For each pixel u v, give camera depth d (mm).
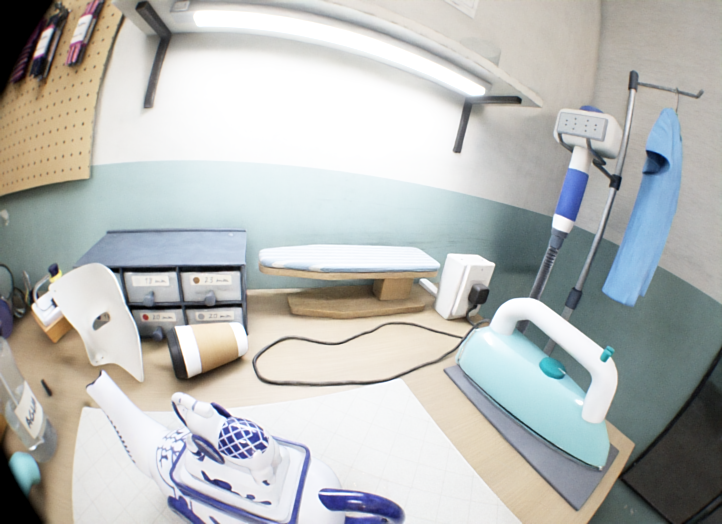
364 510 108
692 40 309
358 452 241
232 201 405
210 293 306
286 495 100
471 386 381
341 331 446
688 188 515
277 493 93
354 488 201
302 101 390
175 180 333
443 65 350
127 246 266
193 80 275
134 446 92
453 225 679
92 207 246
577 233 896
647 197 379
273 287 512
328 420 269
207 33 244
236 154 375
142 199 308
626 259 438
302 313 456
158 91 248
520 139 667
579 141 399
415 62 341
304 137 422
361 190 522
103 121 202
